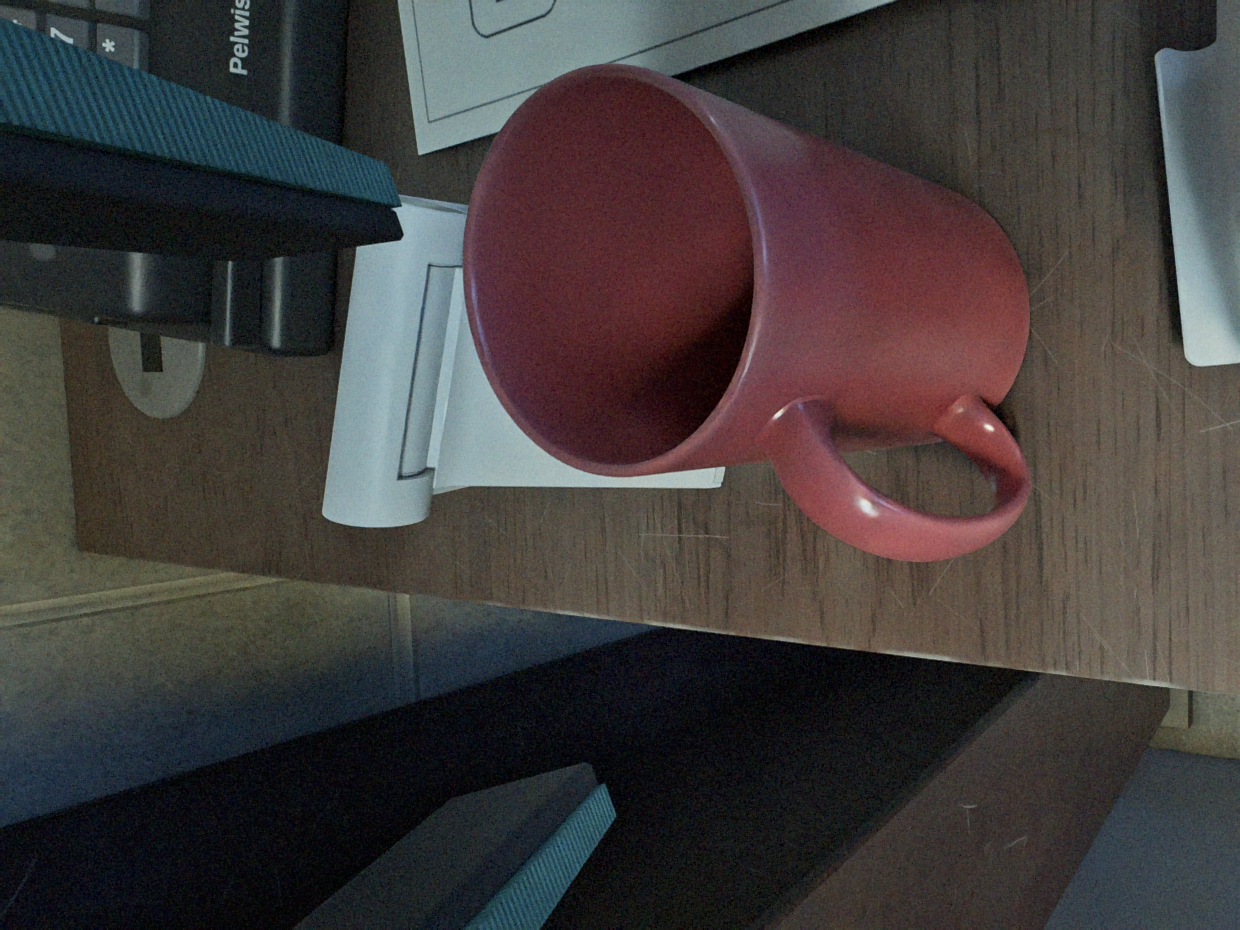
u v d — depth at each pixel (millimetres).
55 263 277
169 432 370
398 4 304
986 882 500
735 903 472
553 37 281
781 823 559
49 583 394
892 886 397
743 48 255
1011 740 535
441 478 215
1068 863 646
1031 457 237
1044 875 595
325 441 336
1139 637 229
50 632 395
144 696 424
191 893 433
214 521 363
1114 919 702
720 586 275
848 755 662
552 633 619
